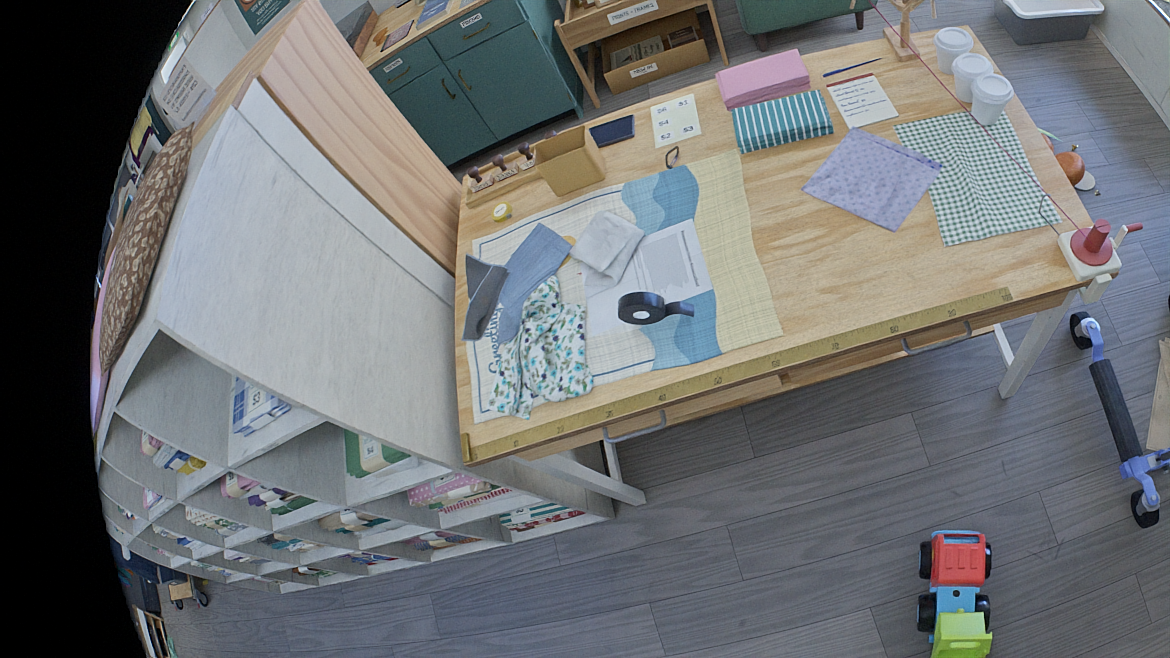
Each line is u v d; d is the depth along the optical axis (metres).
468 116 2.055
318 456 0.929
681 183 1.170
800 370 1.151
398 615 1.685
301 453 0.869
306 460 0.881
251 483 0.775
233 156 0.425
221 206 0.412
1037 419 1.931
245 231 0.477
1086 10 2.289
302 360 0.607
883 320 1.066
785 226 1.131
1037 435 1.915
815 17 2.331
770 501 1.857
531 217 1.158
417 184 1.040
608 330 1.067
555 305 1.065
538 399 1.024
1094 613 1.727
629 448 1.912
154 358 0.412
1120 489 1.852
